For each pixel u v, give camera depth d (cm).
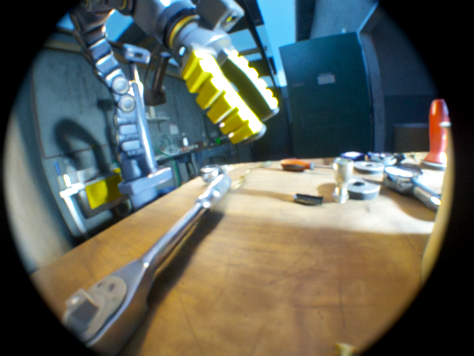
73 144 93.5
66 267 8.1
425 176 10.9
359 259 6.4
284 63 145.1
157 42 136.5
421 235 5.2
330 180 19.3
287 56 140.0
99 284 5.4
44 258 14.3
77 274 7.6
